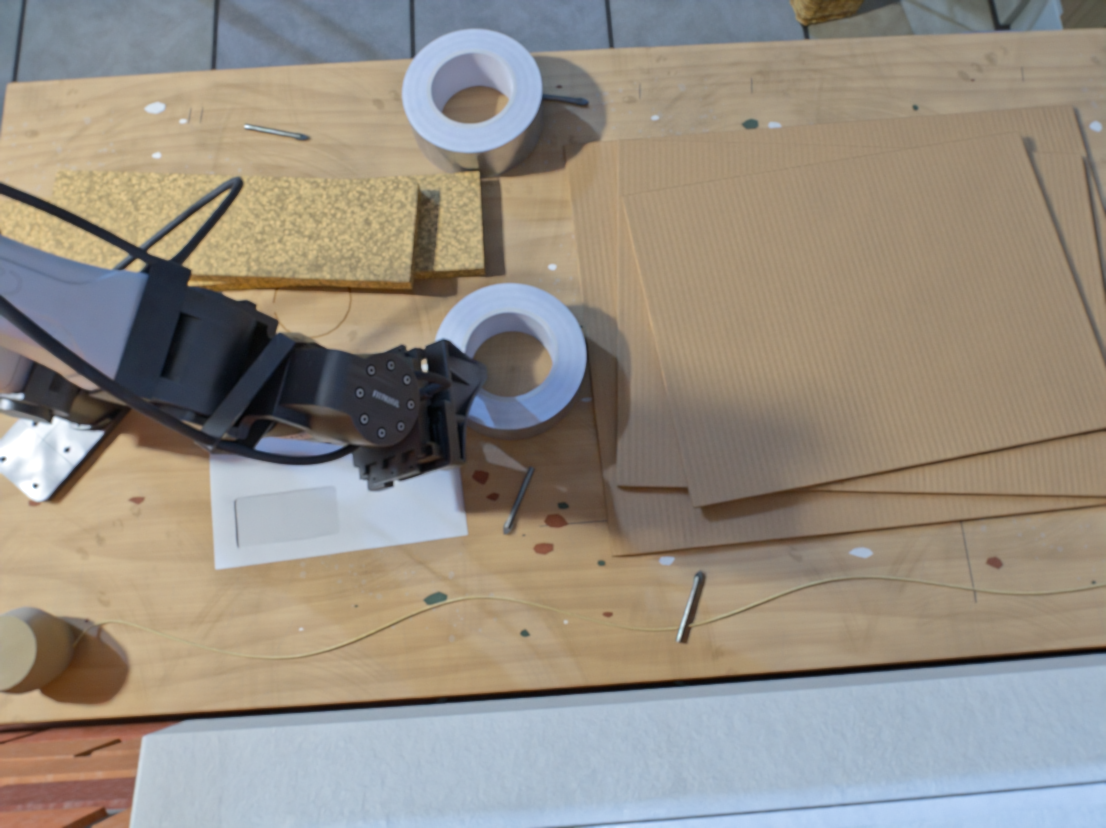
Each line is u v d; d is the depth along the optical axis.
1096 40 0.798
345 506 0.676
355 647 0.651
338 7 1.806
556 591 0.663
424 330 0.717
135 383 0.412
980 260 0.716
